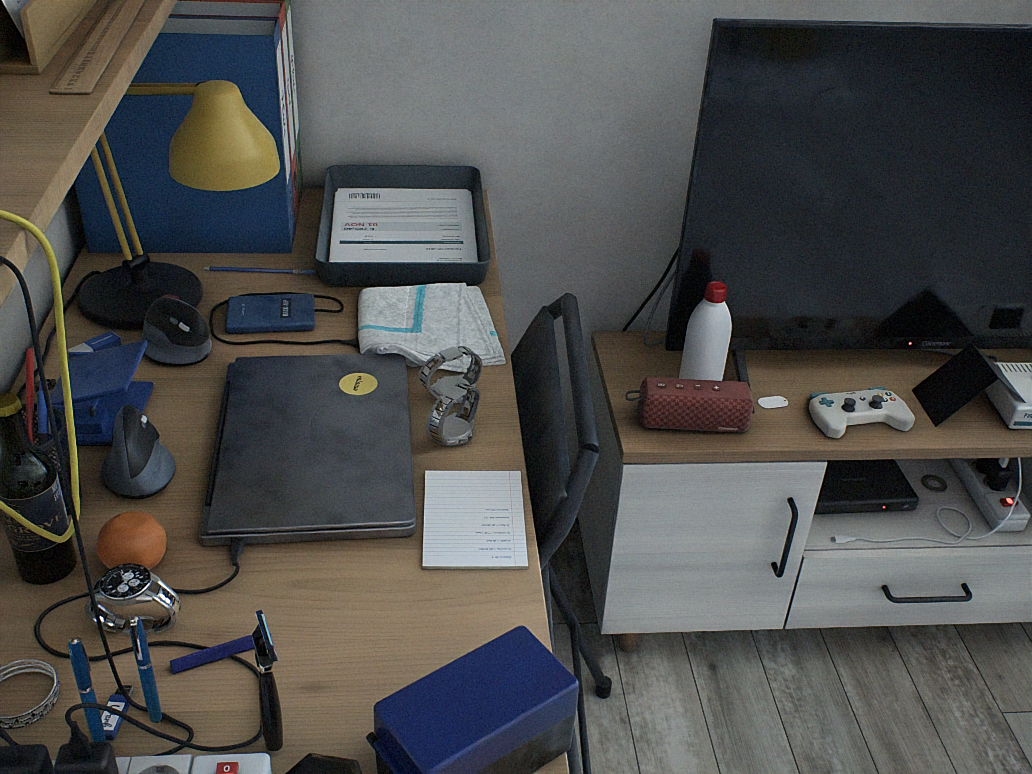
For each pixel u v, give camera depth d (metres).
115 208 1.402
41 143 0.841
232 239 1.581
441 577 1.080
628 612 1.845
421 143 1.772
